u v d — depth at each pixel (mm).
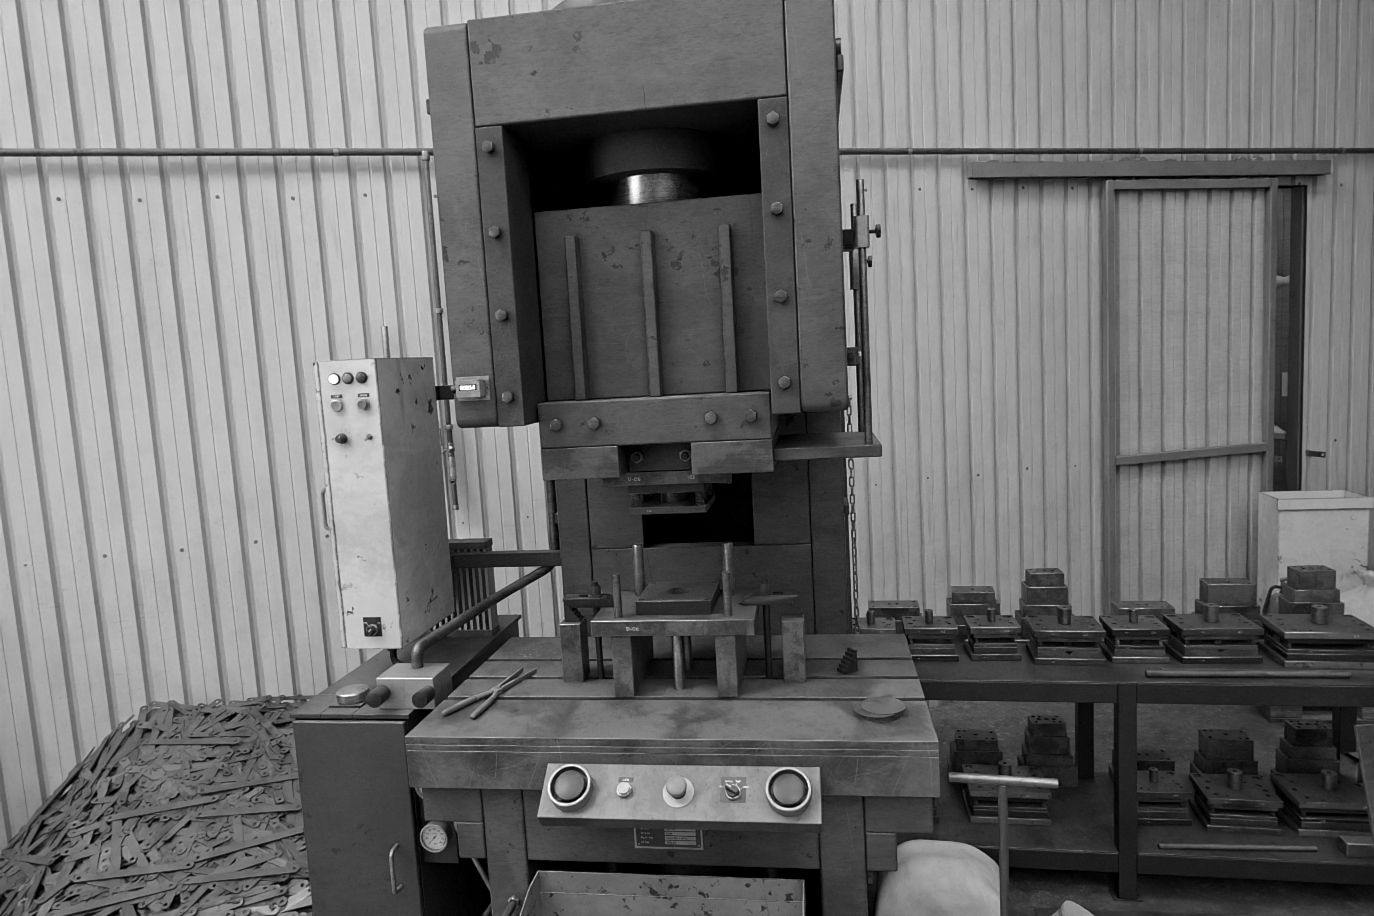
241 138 3140
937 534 3920
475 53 1674
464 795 1824
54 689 3147
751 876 2773
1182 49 4004
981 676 2578
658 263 1821
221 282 3154
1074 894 2592
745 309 1805
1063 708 3900
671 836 1766
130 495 3148
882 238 3730
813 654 2145
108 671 3200
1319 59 4165
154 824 2701
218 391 3184
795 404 1661
